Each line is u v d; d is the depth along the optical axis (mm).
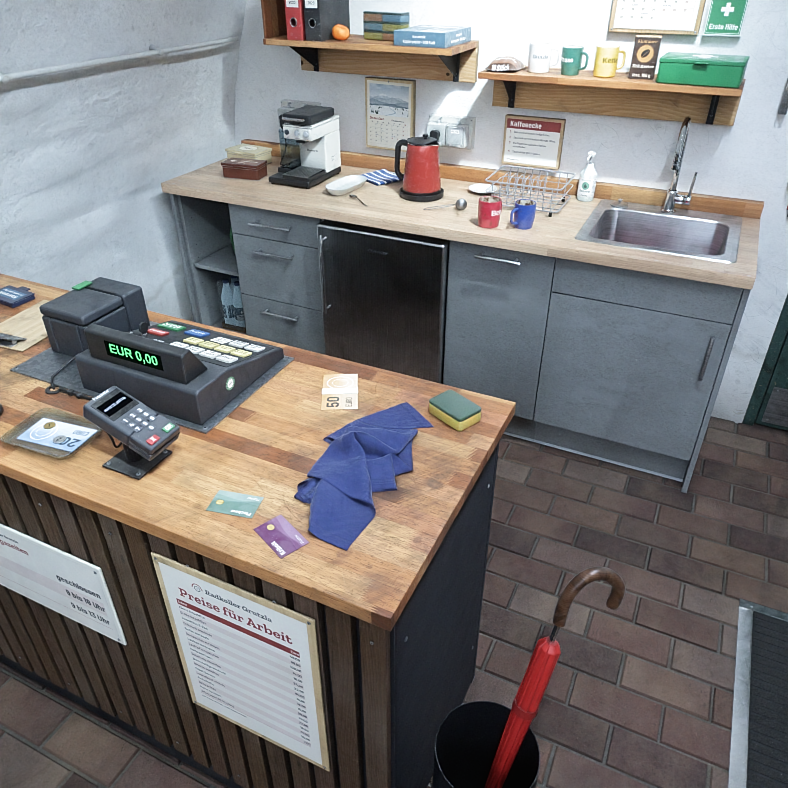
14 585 1561
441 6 2656
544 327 2503
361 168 3100
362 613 996
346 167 3115
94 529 1260
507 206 2639
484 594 2193
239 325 3326
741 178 2502
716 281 2118
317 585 1024
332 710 1249
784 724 1823
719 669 1965
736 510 2516
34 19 2141
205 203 3146
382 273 2649
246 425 1367
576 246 2285
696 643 2039
